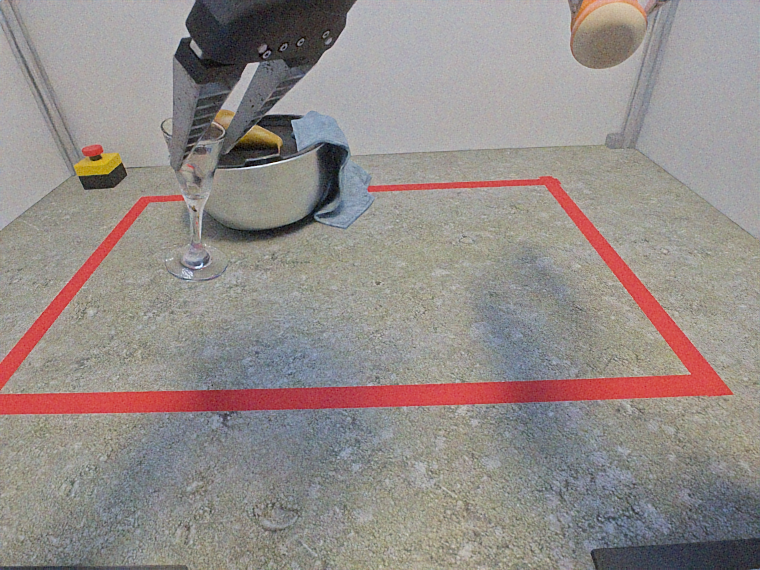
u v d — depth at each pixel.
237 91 0.916
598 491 0.368
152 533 0.355
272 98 0.336
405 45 0.870
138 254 0.704
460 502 0.366
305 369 0.493
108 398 0.470
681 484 0.368
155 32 0.845
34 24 0.829
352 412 0.444
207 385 0.480
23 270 0.682
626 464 0.385
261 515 0.364
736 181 0.697
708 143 0.753
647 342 0.502
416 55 0.881
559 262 0.636
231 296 0.605
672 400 0.437
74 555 0.343
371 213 0.780
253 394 0.467
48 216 0.831
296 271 0.647
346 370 0.489
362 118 0.956
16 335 0.559
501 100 0.938
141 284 0.637
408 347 0.513
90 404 0.464
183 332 0.550
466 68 0.898
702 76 0.757
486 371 0.479
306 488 0.382
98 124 0.951
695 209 0.745
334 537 0.348
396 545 0.341
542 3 0.828
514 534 0.344
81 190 0.922
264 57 0.251
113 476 0.397
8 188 0.815
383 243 0.698
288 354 0.512
